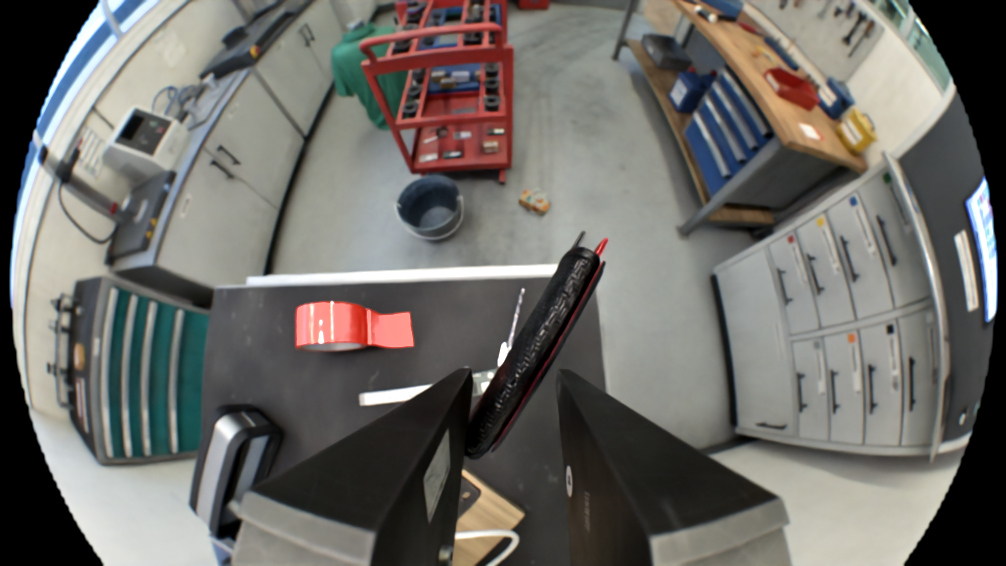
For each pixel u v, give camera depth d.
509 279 0.405
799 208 1.122
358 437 0.054
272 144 1.375
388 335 0.381
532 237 1.523
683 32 1.826
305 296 0.402
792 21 0.762
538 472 0.324
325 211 1.613
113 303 0.475
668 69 1.734
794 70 0.826
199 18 0.841
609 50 2.127
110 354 0.444
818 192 0.962
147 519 0.230
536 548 0.289
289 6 1.211
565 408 0.095
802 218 0.757
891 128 0.452
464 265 1.480
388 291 0.403
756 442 1.015
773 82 0.726
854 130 0.586
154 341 0.675
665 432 0.056
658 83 1.663
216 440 0.245
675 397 1.246
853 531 0.190
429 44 1.367
